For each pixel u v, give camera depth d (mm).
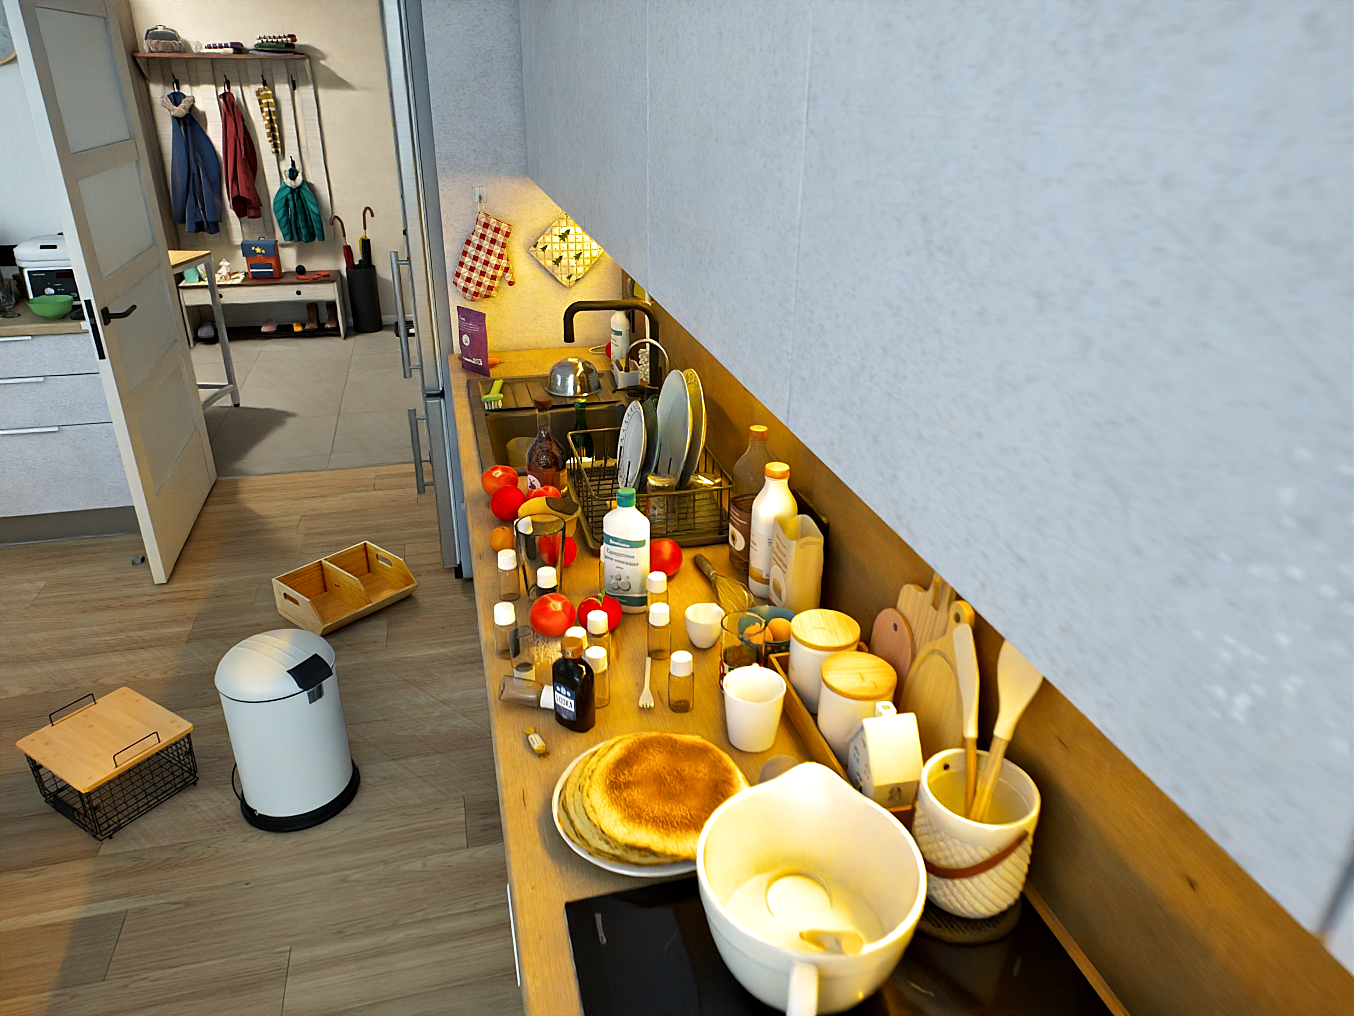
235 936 2068
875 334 692
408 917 2120
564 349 3148
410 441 4810
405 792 2485
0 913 2117
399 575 3403
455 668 3000
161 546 3432
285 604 3222
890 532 1357
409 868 2250
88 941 2052
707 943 1009
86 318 3020
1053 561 510
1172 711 433
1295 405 355
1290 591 365
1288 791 375
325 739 2331
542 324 3124
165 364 3714
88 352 3464
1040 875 1069
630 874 1099
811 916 992
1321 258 339
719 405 2146
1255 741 388
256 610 3304
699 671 1472
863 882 1018
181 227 6345
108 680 2920
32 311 3386
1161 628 435
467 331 2817
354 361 6099
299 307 6748
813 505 1635
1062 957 998
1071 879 1012
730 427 2079
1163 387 419
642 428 1967
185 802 2441
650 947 1004
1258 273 365
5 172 3649
